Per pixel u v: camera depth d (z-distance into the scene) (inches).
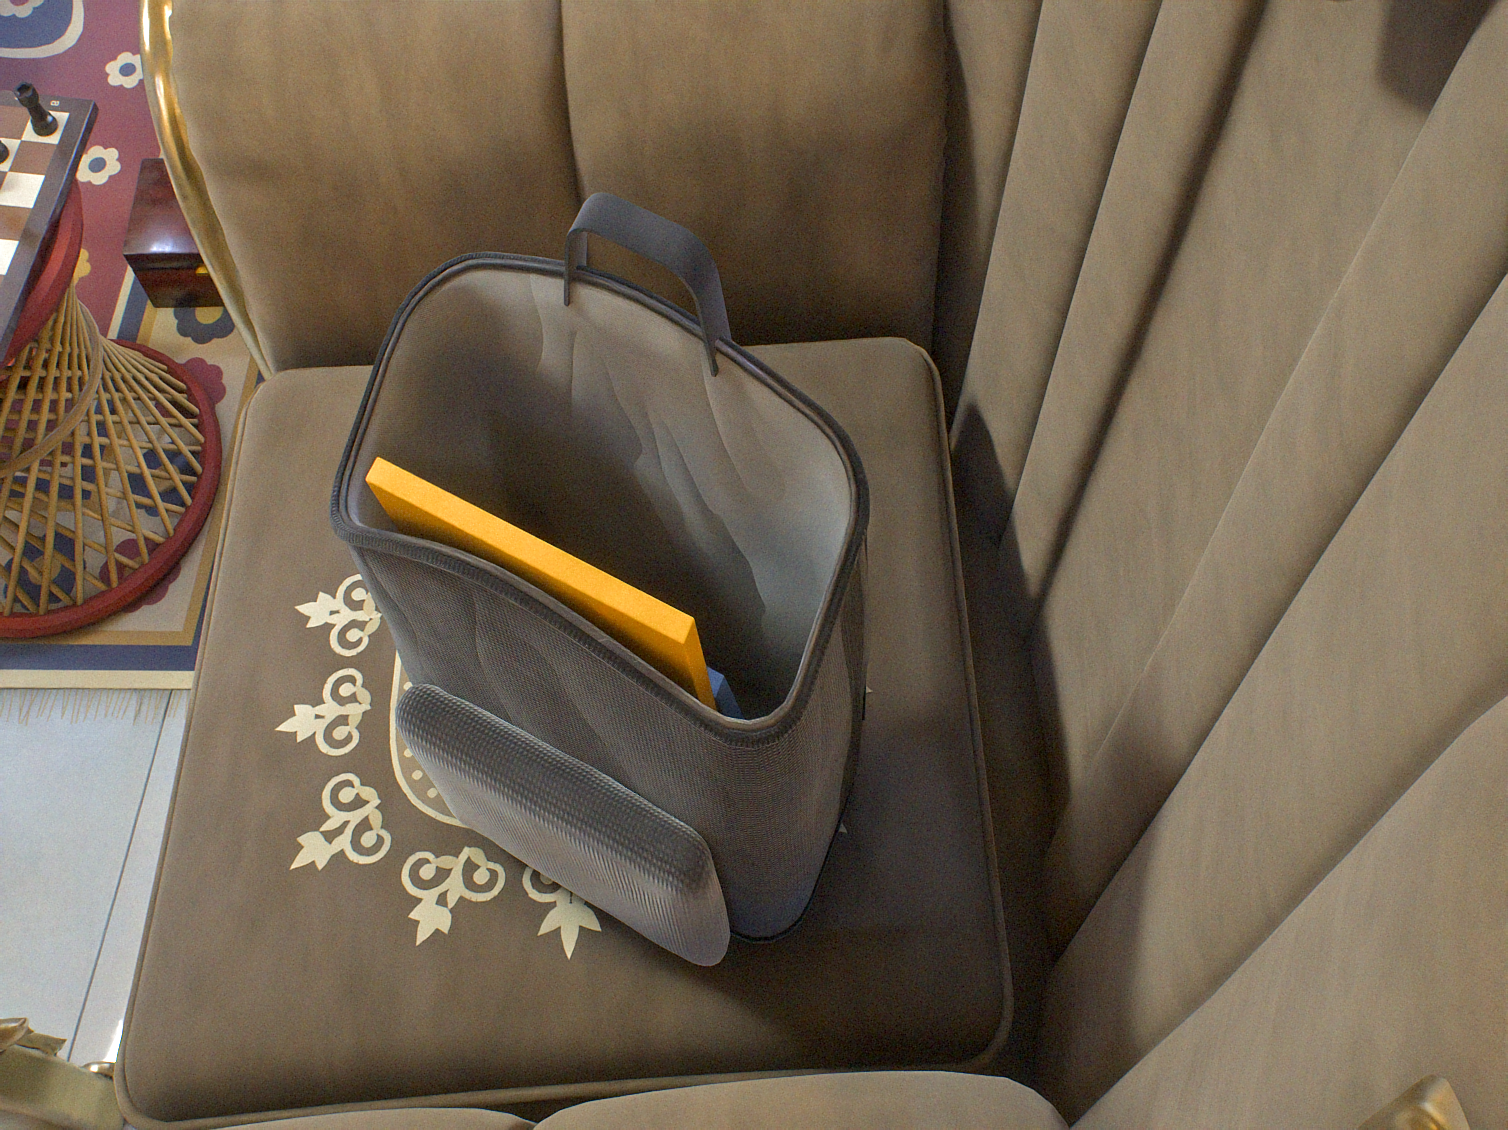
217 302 69.24
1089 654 39.70
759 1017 33.95
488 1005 34.18
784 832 27.99
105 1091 50.84
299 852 35.98
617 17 39.13
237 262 43.30
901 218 42.24
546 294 26.45
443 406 30.34
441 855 35.75
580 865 30.12
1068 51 34.40
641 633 23.59
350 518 26.33
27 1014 54.21
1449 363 18.19
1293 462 23.31
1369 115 23.42
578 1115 27.17
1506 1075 14.22
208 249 43.62
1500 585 15.47
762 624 33.22
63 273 52.18
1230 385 29.11
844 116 39.71
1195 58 28.70
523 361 29.17
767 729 24.32
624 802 28.26
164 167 69.10
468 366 29.95
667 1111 26.77
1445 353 19.02
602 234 24.05
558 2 39.92
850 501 25.08
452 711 29.30
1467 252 18.17
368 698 37.95
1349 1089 15.78
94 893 56.21
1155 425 33.96
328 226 41.59
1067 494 39.59
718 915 29.99
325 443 42.14
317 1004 34.40
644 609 23.15
